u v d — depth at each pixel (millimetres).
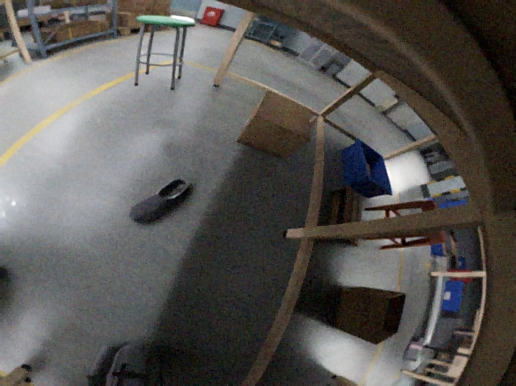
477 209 157
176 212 601
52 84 533
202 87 943
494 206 114
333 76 2994
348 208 788
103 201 511
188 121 782
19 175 388
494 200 107
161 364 330
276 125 662
